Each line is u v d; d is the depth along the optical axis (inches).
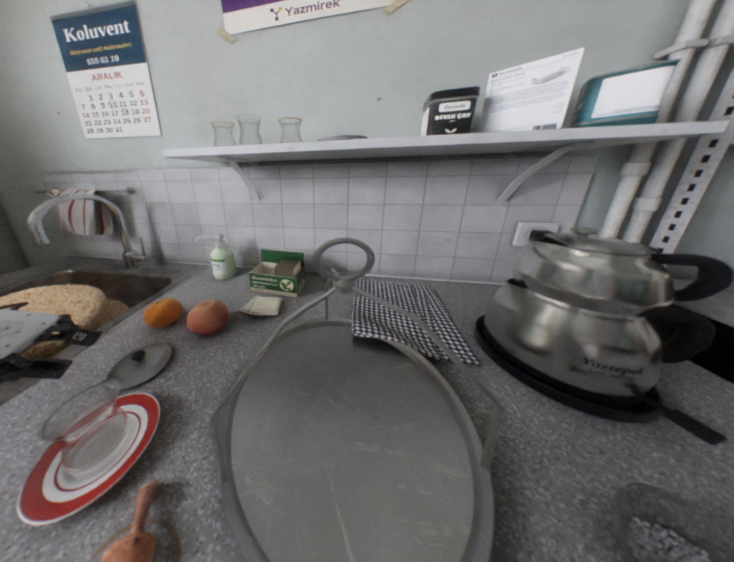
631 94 12.32
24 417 10.72
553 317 11.14
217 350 14.68
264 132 23.17
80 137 27.82
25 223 34.61
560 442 9.32
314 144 15.04
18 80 27.09
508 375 12.46
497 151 18.05
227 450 8.94
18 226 35.14
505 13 16.91
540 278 11.40
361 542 6.80
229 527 7.22
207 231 27.92
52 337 12.93
